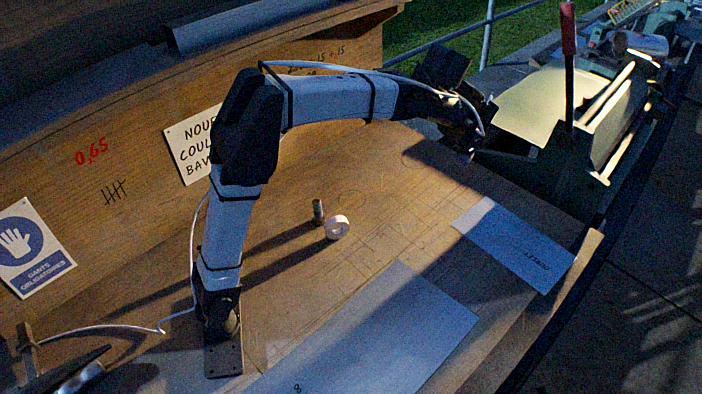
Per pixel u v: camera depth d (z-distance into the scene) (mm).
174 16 625
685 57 1576
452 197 895
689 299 1461
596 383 1270
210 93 756
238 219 522
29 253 628
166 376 614
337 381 601
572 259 737
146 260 809
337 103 495
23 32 464
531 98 1118
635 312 1463
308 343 654
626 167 1001
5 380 592
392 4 737
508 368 591
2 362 619
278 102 424
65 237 674
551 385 1296
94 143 636
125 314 709
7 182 547
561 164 864
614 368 1300
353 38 943
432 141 1060
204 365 619
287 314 699
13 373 603
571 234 786
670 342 1332
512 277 722
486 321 659
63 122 439
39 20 473
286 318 693
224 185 466
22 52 477
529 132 987
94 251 736
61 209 644
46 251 653
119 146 675
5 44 453
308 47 865
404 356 625
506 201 874
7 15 436
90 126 468
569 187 875
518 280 716
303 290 736
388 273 752
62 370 587
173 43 612
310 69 902
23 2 444
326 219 870
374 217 865
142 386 599
